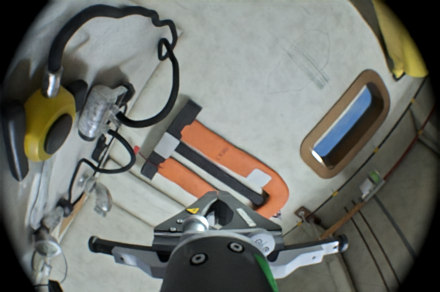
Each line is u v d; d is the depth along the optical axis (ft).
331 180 2.441
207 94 1.940
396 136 2.112
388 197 2.277
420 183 1.788
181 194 2.518
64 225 1.520
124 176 2.238
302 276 2.863
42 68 0.341
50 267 1.095
